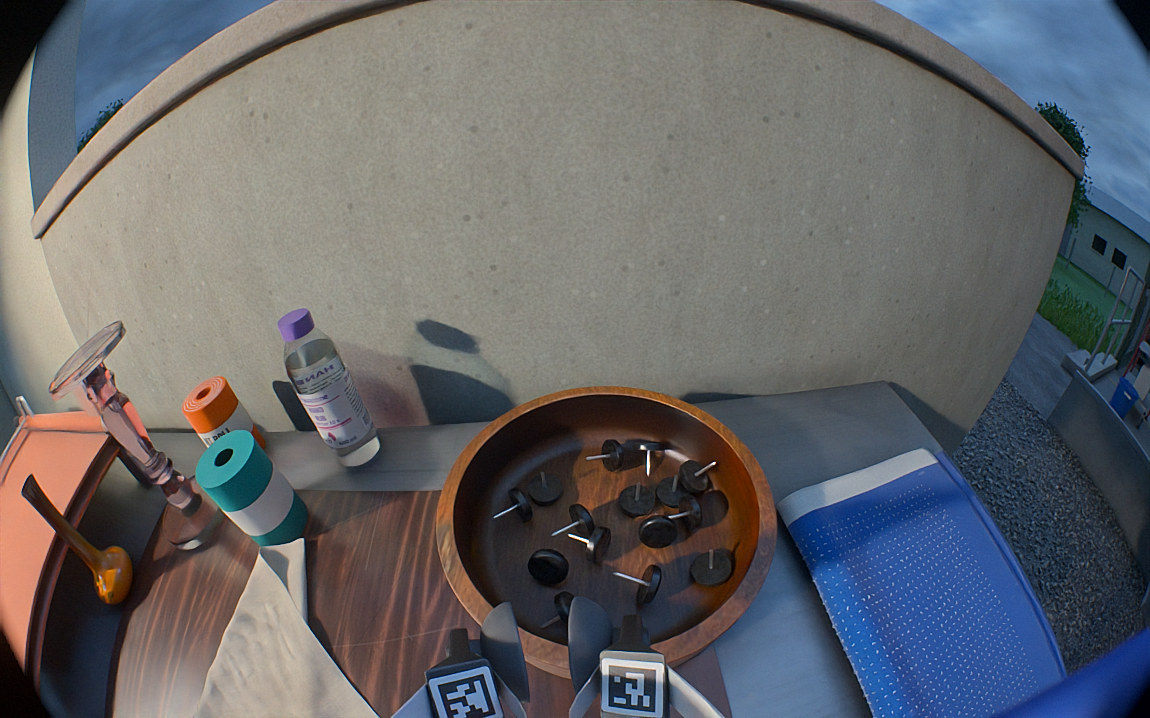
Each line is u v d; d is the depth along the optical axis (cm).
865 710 16.5
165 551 24.1
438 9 21.4
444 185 31.6
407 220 33.1
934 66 23.2
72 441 20.9
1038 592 83.8
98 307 27.7
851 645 20.0
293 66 21.3
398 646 23.1
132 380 37.0
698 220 36.3
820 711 17.6
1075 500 111.8
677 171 33.1
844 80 26.9
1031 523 115.9
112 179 18.9
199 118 20.6
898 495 30.1
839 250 39.3
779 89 28.1
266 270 33.0
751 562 22.2
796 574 27.6
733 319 44.1
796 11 22.7
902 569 24.0
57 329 25.2
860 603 21.7
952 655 16.2
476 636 24.5
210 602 21.6
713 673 21.7
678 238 37.4
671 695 8.0
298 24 17.7
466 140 29.4
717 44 25.5
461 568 22.4
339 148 27.5
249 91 21.2
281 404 44.4
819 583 25.1
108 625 12.4
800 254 39.4
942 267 41.6
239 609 21.5
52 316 23.3
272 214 29.6
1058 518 109.8
